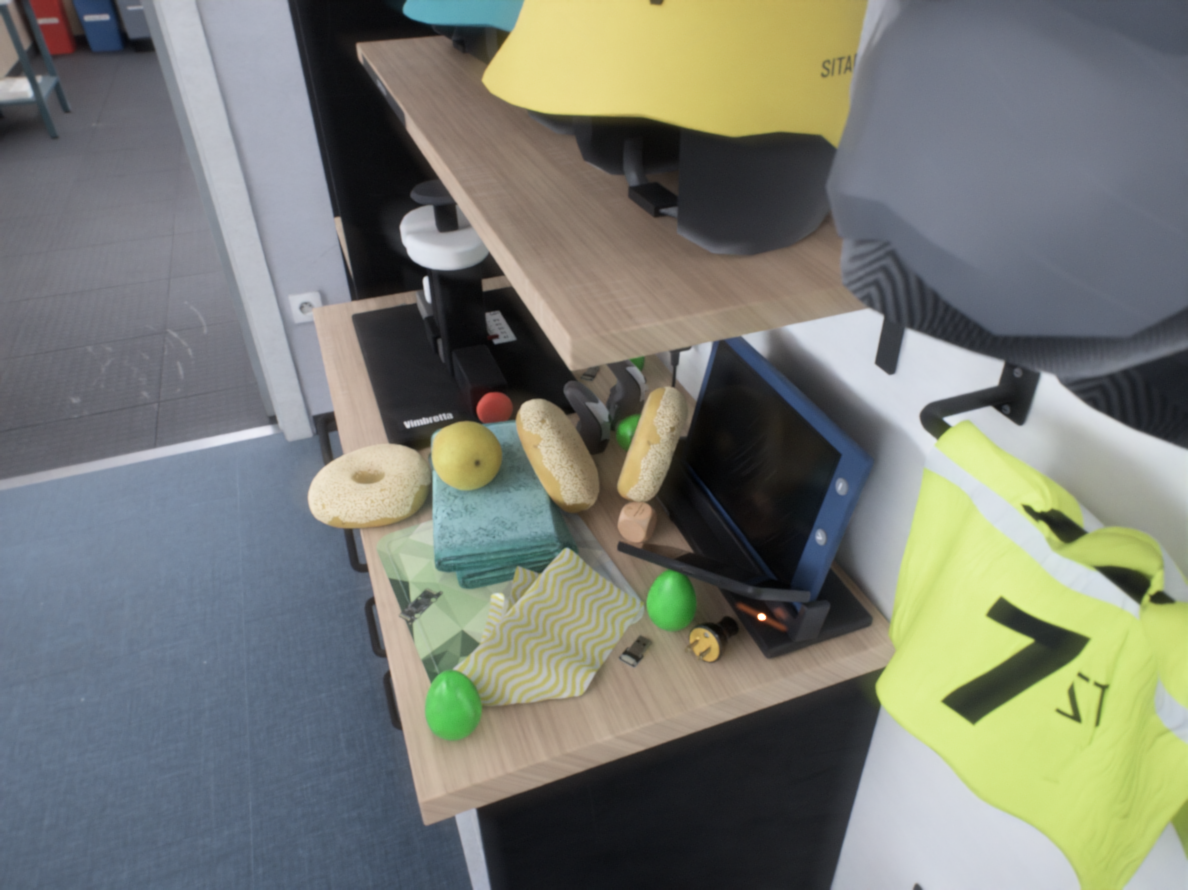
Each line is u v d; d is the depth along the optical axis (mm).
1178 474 454
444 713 625
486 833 671
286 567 2098
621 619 744
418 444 952
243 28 1935
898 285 240
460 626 744
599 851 749
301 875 1478
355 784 1616
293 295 2295
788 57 453
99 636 1930
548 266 522
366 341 1130
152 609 1994
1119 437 483
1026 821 513
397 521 850
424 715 672
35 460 2483
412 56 1018
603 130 614
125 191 4357
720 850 830
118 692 1803
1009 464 459
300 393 2460
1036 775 494
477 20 669
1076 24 200
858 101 263
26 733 1727
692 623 744
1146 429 302
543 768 643
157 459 2475
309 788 1611
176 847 1525
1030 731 486
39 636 1935
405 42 1086
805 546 698
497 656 672
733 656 713
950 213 215
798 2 448
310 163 2140
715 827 801
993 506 466
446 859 1495
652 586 724
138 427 2611
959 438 487
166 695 1793
